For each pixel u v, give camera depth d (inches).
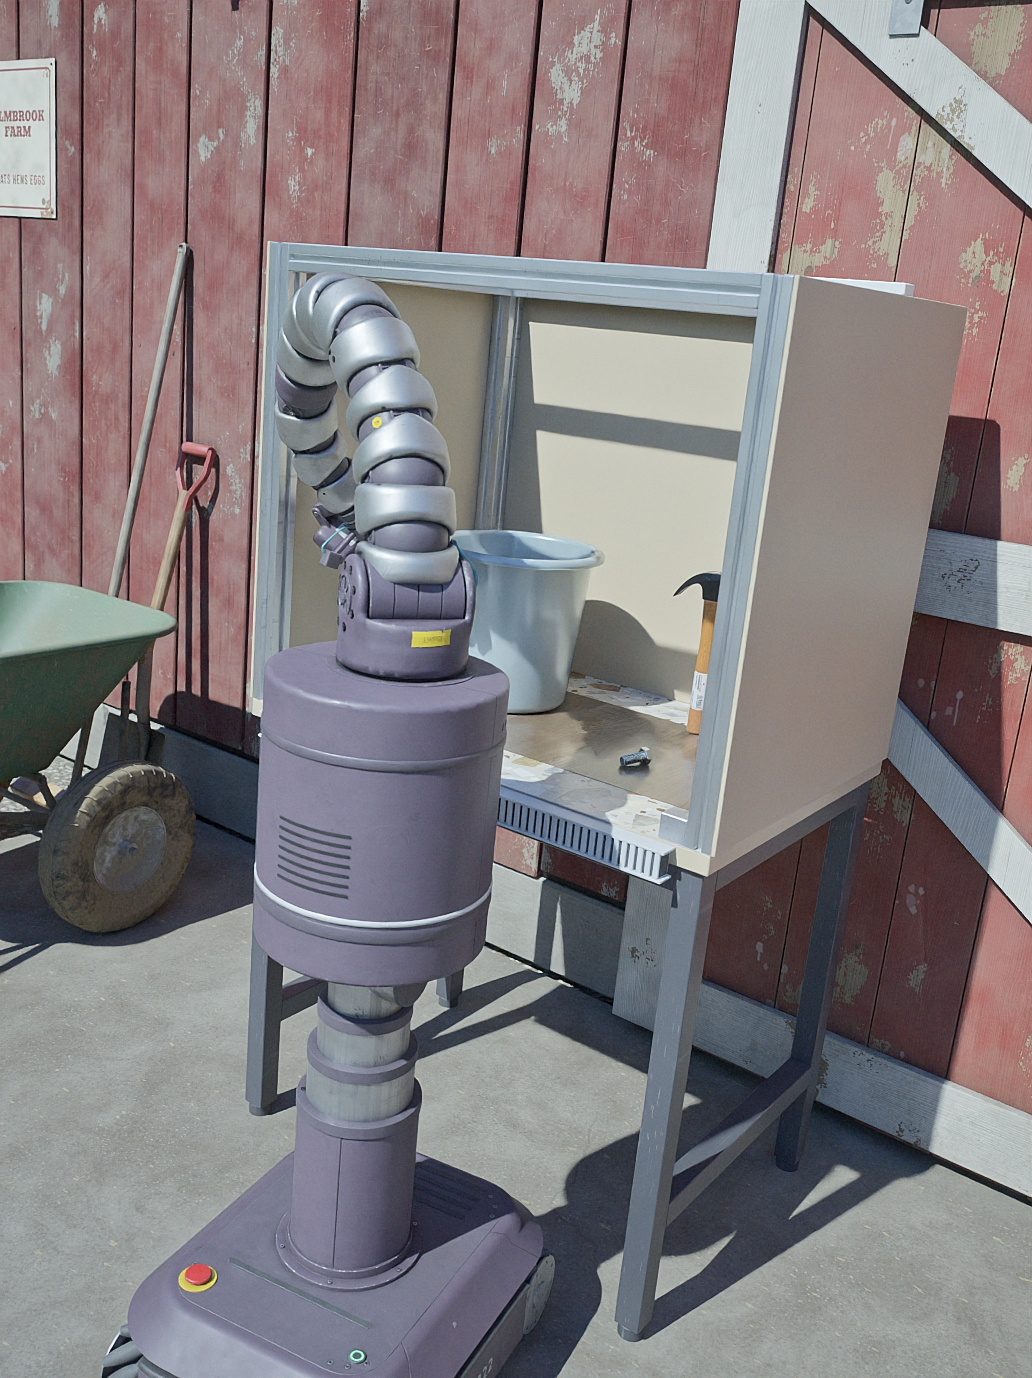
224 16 120.10
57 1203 81.62
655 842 67.03
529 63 101.33
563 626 84.50
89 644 109.58
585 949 112.80
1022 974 87.09
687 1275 80.54
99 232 136.08
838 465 66.34
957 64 79.42
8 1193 82.09
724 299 60.09
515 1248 71.38
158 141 128.23
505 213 105.00
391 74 109.67
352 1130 63.83
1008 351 81.11
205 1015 104.20
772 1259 82.64
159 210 129.82
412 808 56.86
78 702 112.66
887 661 79.63
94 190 135.45
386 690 57.57
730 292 60.23
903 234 83.82
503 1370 71.98
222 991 107.98
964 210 81.32
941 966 90.48
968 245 81.52
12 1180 83.29
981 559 83.43
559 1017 108.89
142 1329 64.08
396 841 57.11
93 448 142.71
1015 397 81.31
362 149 112.90
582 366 92.65
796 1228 85.74
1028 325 80.15
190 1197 83.28
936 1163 94.03
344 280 63.50
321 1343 62.31
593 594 95.35
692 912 67.26
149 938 115.55
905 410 72.08
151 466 137.18
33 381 147.37
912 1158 94.35
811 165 86.69
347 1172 64.59
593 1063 102.60
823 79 85.27
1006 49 78.34
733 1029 100.80
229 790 138.56
